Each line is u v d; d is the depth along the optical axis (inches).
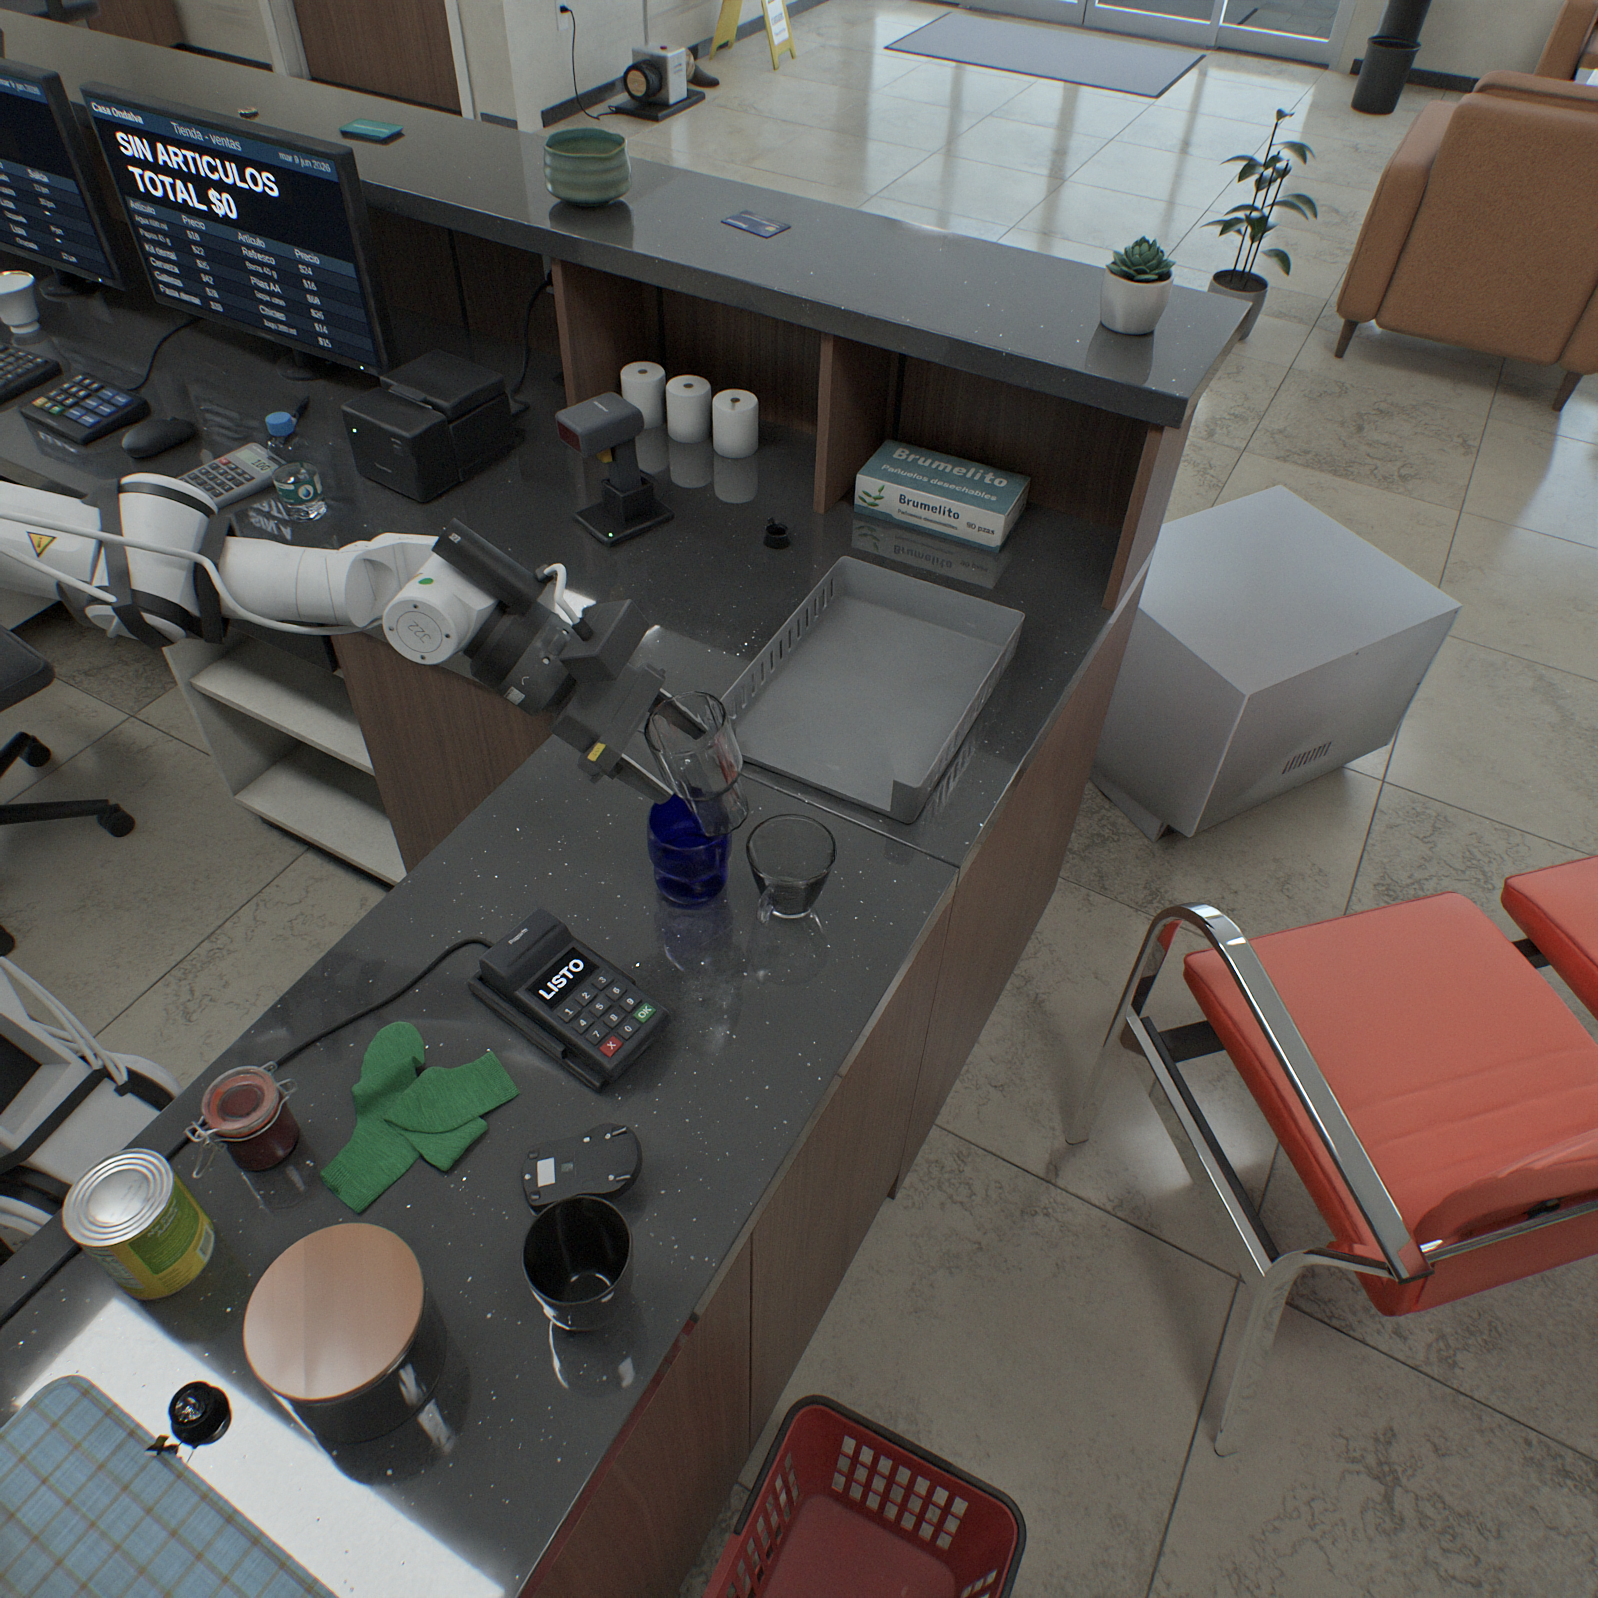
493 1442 34.28
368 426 66.22
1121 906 88.72
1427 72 235.02
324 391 77.00
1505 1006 61.18
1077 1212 72.04
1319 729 88.02
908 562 65.17
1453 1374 65.94
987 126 213.46
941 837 51.05
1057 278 61.62
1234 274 155.38
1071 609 62.53
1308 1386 65.35
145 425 70.68
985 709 56.87
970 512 65.03
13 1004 46.84
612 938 46.92
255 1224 38.60
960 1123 76.01
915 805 50.55
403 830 75.53
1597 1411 64.75
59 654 106.22
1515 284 136.08
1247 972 52.67
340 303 70.11
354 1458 33.92
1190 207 188.12
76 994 81.37
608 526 65.85
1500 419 142.21
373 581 42.14
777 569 64.44
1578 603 116.62
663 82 210.57
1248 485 130.53
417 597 38.40
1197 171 199.67
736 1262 39.98
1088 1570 59.10
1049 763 61.97
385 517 67.09
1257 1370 58.82
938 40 251.11
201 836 91.59
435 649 39.40
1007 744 55.20
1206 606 85.63
